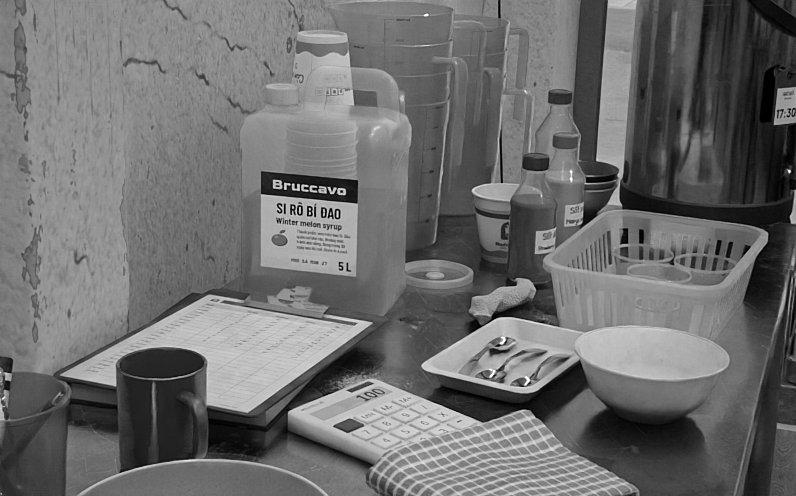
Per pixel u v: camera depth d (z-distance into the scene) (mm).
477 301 1670
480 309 1655
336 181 1631
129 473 990
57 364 1443
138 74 1786
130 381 1227
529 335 1602
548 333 1592
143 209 1839
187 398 1216
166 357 1296
